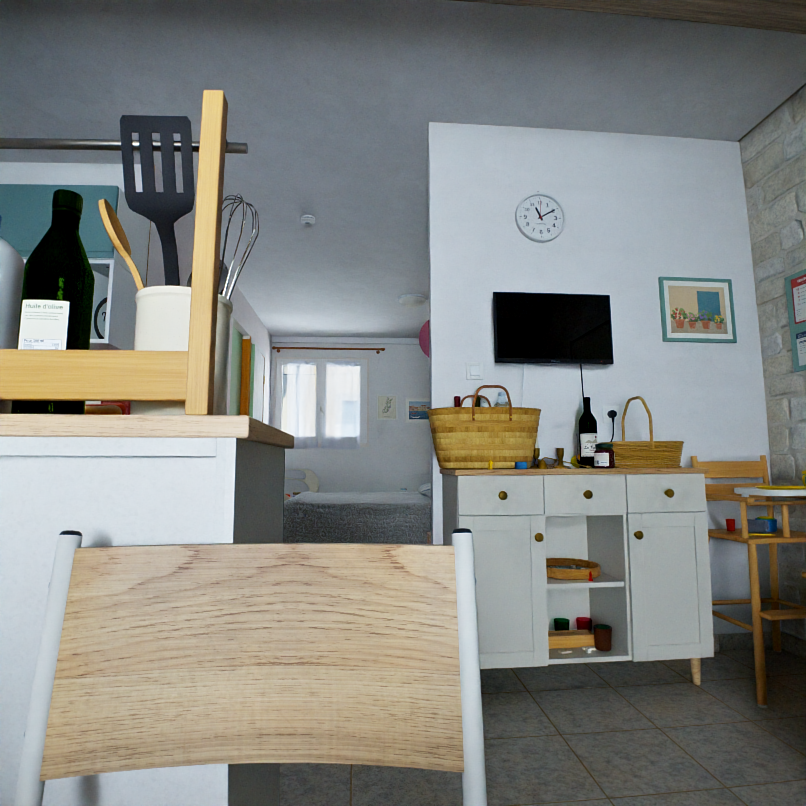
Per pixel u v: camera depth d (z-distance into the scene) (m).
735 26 1.974
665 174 2.656
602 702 1.885
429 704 0.426
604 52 2.126
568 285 2.538
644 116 2.529
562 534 2.358
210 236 0.533
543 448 2.430
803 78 2.239
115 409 0.723
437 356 2.444
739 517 2.465
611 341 2.379
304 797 1.345
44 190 2.457
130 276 2.651
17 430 0.493
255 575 0.467
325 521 4.066
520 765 1.490
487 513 1.981
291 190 3.240
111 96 2.367
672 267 2.595
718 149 2.701
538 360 2.340
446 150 2.575
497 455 2.086
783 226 2.430
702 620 1.996
